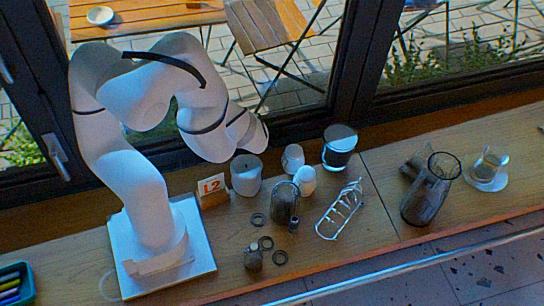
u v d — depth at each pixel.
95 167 0.879
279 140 1.264
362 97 1.193
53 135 0.980
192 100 0.796
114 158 0.865
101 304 1.021
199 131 0.818
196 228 1.107
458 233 2.313
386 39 1.046
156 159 1.153
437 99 1.300
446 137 1.290
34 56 0.821
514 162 1.256
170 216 0.974
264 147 1.018
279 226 1.133
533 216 2.377
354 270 2.194
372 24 0.996
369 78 1.139
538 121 1.332
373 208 1.168
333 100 1.187
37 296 1.025
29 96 0.888
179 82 0.727
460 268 2.219
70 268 1.060
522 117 1.337
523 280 2.200
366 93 1.184
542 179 1.231
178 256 1.047
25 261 1.034
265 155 1.237
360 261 2.218
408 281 2.176
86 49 0.739
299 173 1.126
